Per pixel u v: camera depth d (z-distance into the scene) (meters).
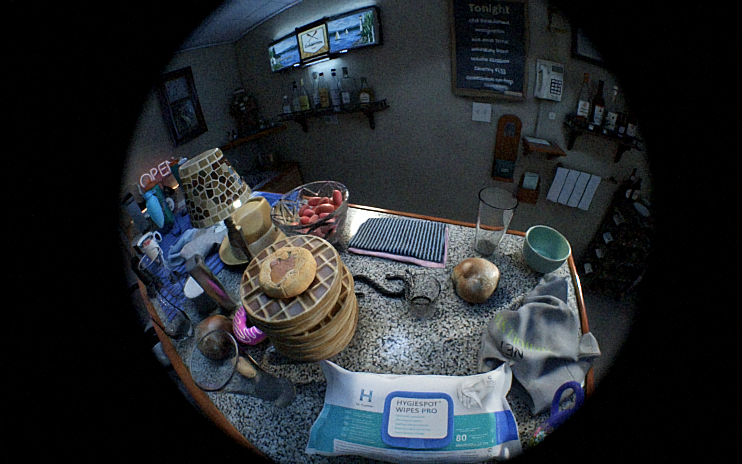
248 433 0.188
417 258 0.483
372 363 0.309
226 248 0.561
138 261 0.349
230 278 0.475
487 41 0.851
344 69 1.180
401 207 1.814
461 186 1.482
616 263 0.955
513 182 1.297
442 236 0.533
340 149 1.691
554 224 1.320
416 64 1.093
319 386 0.275
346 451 0.155
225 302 0.377
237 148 1.791
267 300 0.258
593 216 1.129
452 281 0.430
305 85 1.430
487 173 1.343
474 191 1.463
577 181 1.021
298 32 1.073
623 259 0.911
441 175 1.495
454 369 0.285
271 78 1.479
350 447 0.158
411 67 1.115
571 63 0.708
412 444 0.152
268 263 0.287
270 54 1.240
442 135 1.317
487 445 0.139
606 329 0.956
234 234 0.375
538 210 1.323
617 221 0.943
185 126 1.183
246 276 0.293
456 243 0.520
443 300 0.396
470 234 0.540
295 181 1.984
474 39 0.872
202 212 0.279
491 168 1.311
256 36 1.244
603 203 1.041
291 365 0.304
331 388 0.245
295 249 0.306
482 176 1.371
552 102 0.897
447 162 1.418
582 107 0.755
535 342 0.272
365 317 0.383
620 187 0.915
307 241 0.350
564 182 1.059
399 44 1.045
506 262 0.449
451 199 1.579
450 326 0.350
